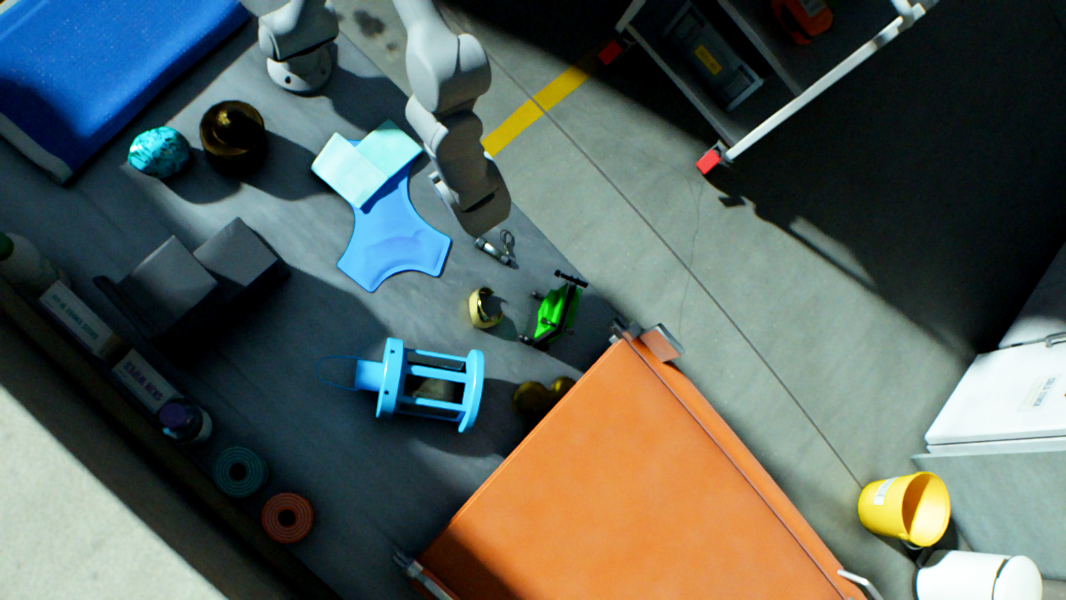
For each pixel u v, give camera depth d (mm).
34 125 877
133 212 946
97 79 899
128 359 903
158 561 537
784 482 2110
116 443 839
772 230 2066
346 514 1061
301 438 1036
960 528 2334
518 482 1016
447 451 1101
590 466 1047
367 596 1075
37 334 1034
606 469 1054
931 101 2259
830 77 1416
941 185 2280
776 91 1828
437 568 988
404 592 1092
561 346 1146
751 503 1131
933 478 2035
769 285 2068
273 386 1021
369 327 1057
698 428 1097
